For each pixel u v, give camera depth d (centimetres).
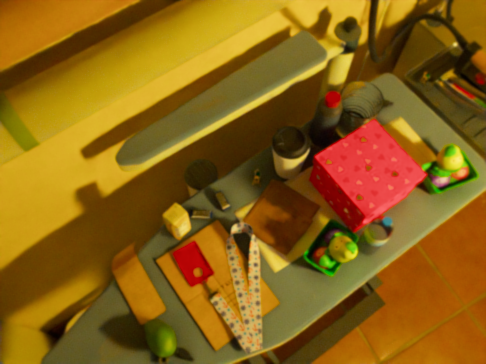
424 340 184.1
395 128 119.1
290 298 102.1
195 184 118.8
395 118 120.6
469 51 115.4
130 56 73.9
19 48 60.5
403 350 182.7
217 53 104.2
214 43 81.2
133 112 102.4
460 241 200.4
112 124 101.2
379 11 136.3
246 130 144.6
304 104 156.3
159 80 99.2
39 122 71.0
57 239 126.0
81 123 94.7
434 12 140.8
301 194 111.8
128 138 98.8
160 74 78.9
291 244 105.9
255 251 105.3
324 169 101.1
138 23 76.5
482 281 193.4
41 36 61.1
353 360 181.2
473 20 144.0
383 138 103.6
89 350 97.9
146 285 102.8
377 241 95.0
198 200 111.6
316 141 115.3
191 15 76.6
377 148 102.6
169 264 104.8
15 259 120.8
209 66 106.2
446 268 195.7
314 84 148.6
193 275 103.5
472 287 192.4
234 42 104.9
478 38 141.2
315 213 109.4
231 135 141.0
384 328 186.0
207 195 112.1
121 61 73.6
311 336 184.9
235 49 107.2
